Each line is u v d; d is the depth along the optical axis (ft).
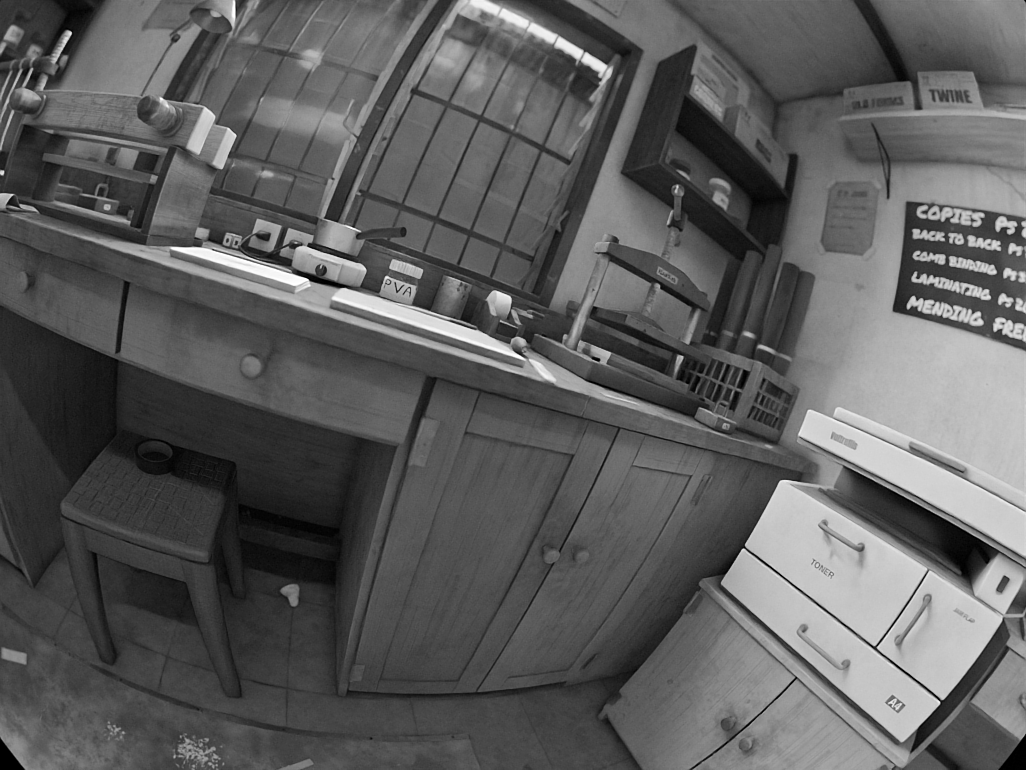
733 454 2.336
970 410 1.642
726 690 1.658
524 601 2.129
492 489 1.835
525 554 2.032
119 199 1.939
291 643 2.260
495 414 1.711
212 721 1.208
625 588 2.481
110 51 1.378
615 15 3.138
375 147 3.067
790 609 1.592
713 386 3.702
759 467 2.776
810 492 1.912
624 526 2.249
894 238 2.596
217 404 2.947
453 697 2.392
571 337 2.690
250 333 1.270
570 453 1.912
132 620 1.470
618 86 3.432
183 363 1.185
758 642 1.659
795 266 3.026
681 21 3.413
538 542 2.014
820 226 3.563
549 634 2.359
